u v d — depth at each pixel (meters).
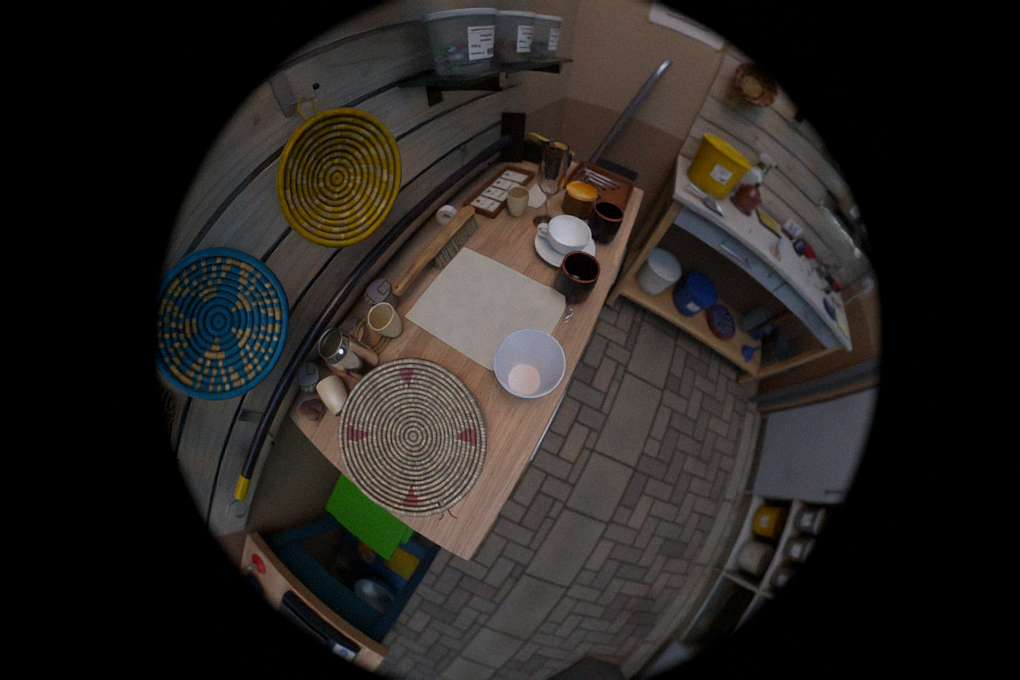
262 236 0.210
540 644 0.711
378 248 0.400
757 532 0.782
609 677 0.460
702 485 1.074
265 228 0.209
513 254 0.536
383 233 0.445
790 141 0.383
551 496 1.081
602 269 0.531
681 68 0.448
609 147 0.953
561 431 1.199
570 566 0.929
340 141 0.219
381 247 0.404
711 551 0.897
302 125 0.148
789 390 0.933
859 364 0.455
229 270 0.157
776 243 0.623
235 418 0.246
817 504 0.505
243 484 0.224
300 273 0.304
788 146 0.406
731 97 0.422
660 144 0.802
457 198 0.606
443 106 0.363
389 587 0.637
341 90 0.181
